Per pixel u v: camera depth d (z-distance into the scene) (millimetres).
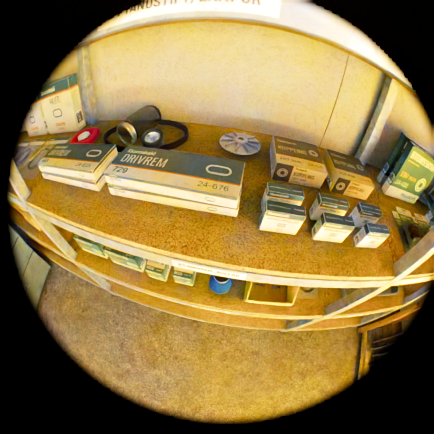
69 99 456
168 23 329
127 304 953
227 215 372
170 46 423
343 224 311
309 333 925
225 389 684
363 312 560
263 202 373
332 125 540
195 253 315
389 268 310
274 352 852
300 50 386
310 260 322
